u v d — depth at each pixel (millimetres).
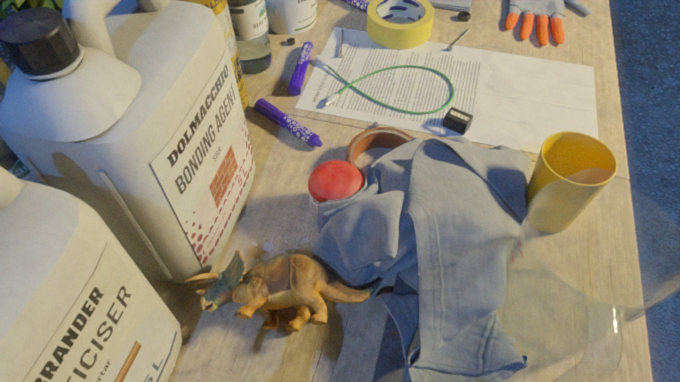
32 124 319
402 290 472
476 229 458
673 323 1346
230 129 479
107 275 316
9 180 289
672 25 2222
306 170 601
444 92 687
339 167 522
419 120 652
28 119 318
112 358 340
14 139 344
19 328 254
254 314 485
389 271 476
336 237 478
